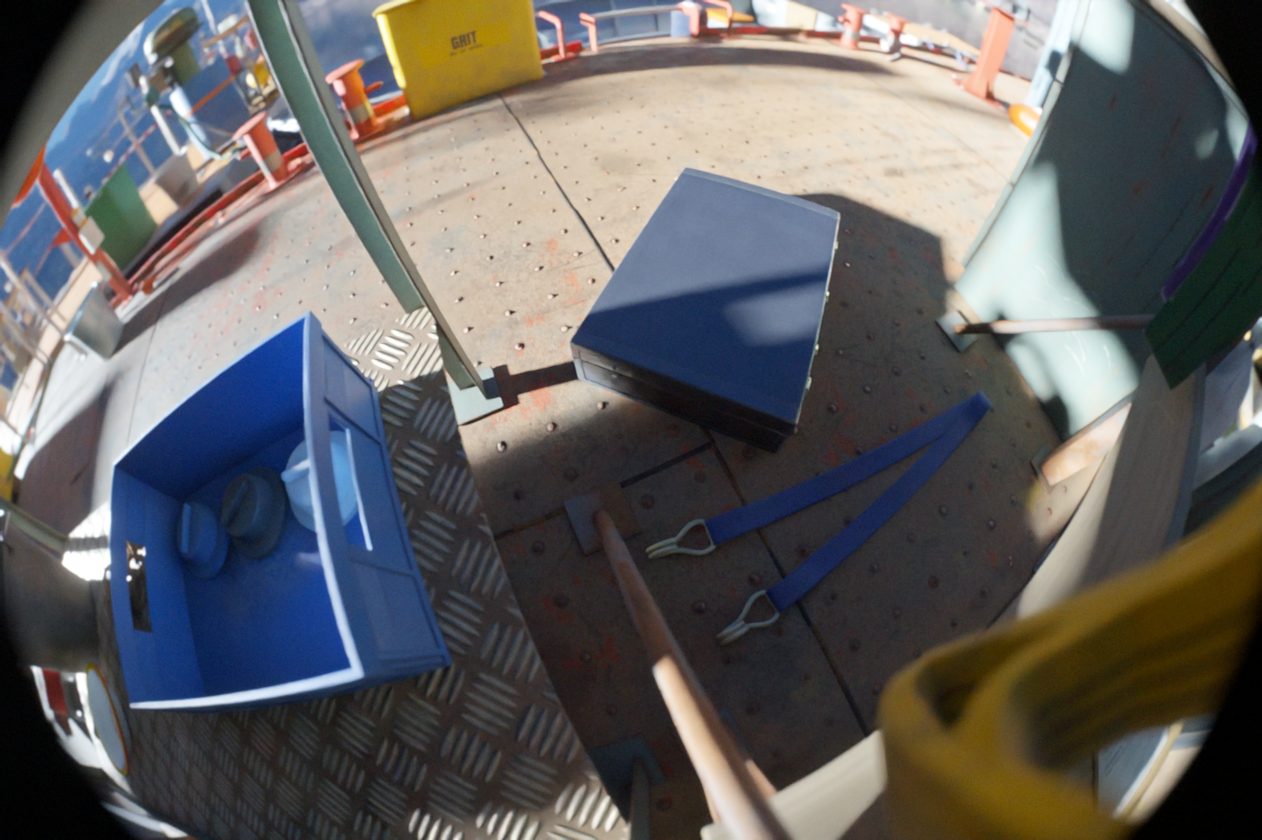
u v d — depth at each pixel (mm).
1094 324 368
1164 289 199
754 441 582
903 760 62
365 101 1093
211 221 1118
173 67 977
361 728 254
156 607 223
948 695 90
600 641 476
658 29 2923
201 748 184
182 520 291
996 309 647
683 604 496
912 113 1192
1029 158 435
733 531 526
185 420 284
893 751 70
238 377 300
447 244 831
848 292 729
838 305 714
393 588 271
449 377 669
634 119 1063
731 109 1097
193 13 795
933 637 435
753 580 505
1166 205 200
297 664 272
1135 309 327
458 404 637
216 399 297
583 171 934
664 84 1201
